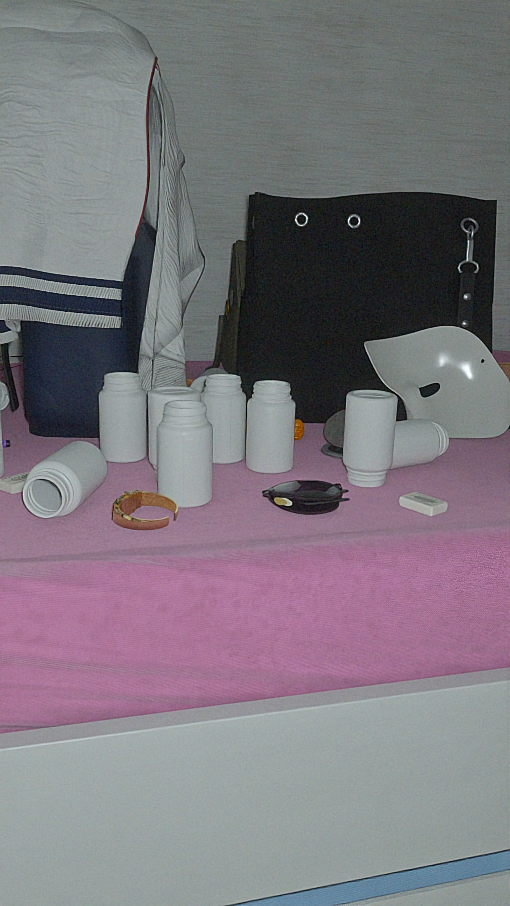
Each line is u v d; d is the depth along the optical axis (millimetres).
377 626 569
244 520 640
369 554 576
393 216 942
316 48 1358
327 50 1364
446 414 928
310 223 920
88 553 562
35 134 774
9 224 768
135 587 525
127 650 522
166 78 1309
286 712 540
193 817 544
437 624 582
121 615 519
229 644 542
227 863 562
